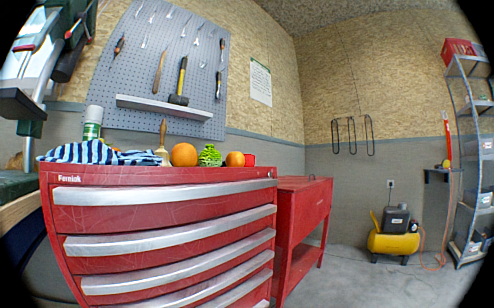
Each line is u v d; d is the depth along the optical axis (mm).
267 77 1355
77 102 367
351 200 1409
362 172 1349
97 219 175
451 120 547
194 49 784
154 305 193
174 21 662
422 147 857
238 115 1070
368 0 841
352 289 685
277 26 1658
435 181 715
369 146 1305
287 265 602
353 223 1353
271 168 546
